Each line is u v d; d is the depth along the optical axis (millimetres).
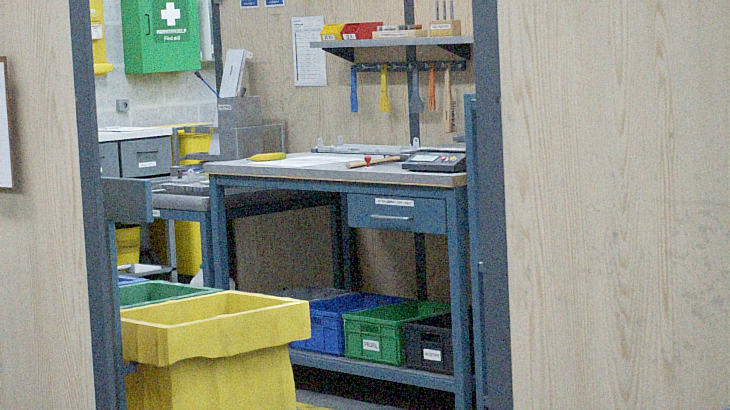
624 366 2779
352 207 6317
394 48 7159
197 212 7032
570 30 2786
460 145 6202
